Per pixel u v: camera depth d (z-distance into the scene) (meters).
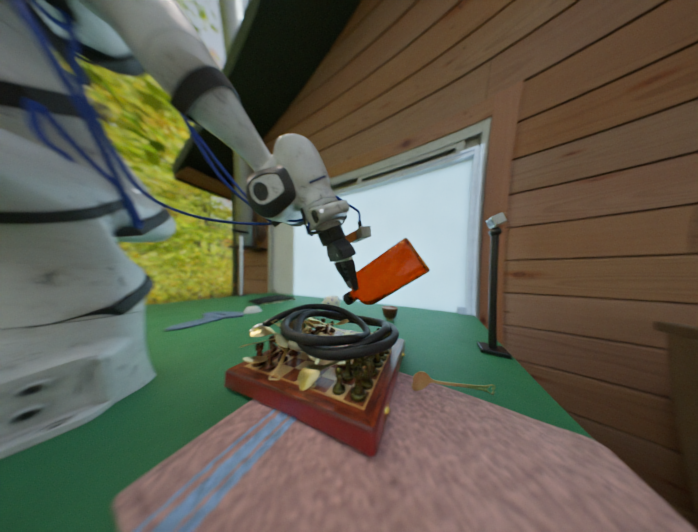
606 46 0.829
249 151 0.401
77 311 0.277
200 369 0.374
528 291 0.898
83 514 0.180
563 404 0.859
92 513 0.179
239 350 0.456
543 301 0.875
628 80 0.799
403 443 0.212
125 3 0.274
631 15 0.812
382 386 0.264
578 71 0.854
